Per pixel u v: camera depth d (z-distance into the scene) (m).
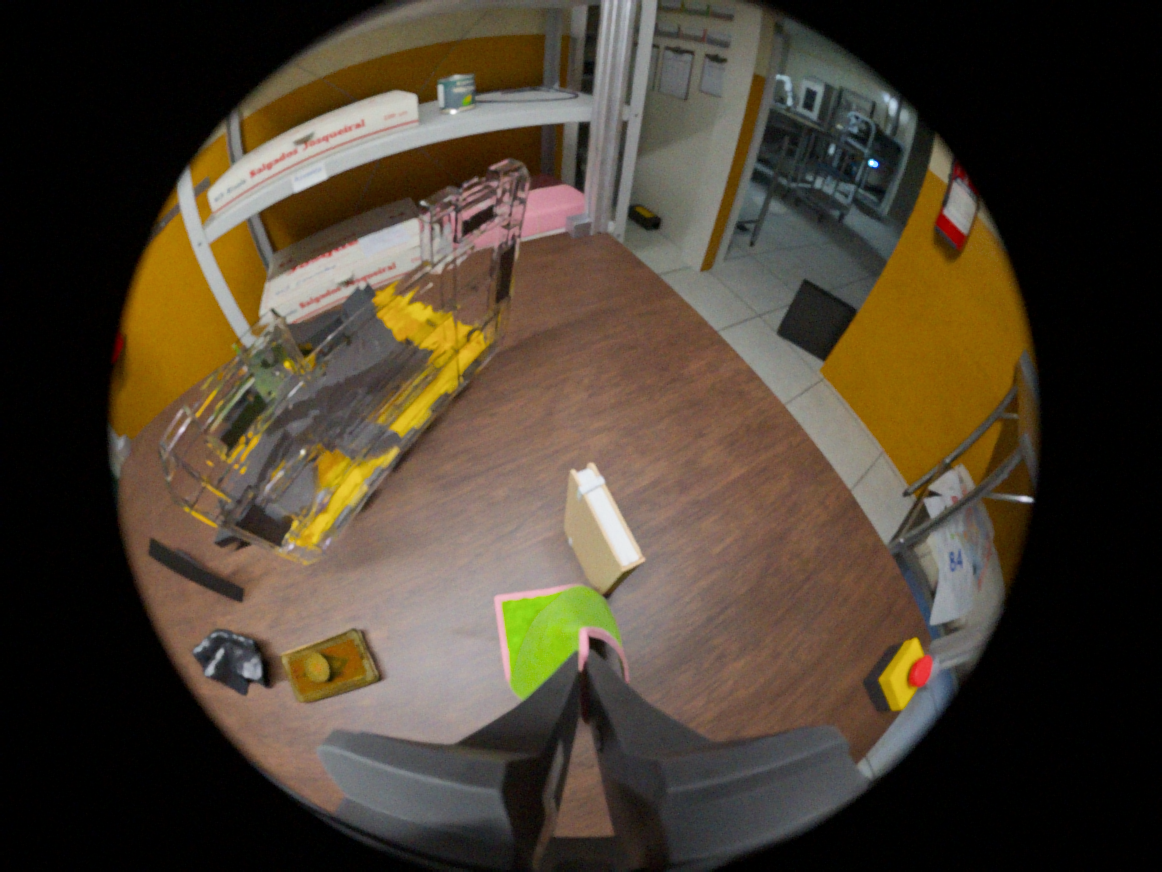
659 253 1.950
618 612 0.344
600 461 0.434
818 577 0.363
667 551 0.380
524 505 0.400
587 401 0.477
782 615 0.341
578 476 0.270
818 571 0.367
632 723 0.060
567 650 0.127
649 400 0.484
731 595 0.355
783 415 0.486
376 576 0.343
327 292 0.634
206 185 0.437
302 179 0.405
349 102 0.563
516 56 0.669
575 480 0.268
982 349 0.717
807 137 3.696
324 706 0.254
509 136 0.893
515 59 0.677
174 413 0.421
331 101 0.527
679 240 2.020
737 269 1.944
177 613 0.247
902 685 0.229
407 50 0.514
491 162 0.941
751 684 0.300
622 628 0.336
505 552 0.371
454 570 0.356
